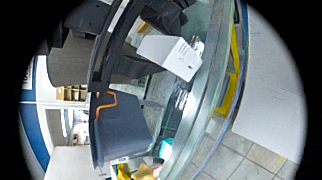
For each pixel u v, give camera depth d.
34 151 0.645
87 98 1.333
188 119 0.158
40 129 0.737
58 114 2.164
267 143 0.096
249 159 0.606
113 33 0.059
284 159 0.323
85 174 1.001
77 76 0.177
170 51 0.089
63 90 0.824
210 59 0.122
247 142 0.649
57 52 0.090
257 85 0.110
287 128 0.067
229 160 0.770
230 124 0.800
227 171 0.763
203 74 0.134
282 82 0.069
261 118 0.109
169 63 0.101
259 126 0.111
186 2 0.097
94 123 0.123
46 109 0.794
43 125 0.778
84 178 0.925
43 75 0.568
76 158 1.173
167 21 0.057
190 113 0.155
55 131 1.863
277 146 0.079
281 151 0.071
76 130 4.427
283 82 0.067
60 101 0.954
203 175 0.974
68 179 0.734
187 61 0.110
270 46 0.068
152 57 0.115
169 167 0.187
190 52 0.100
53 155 0.874
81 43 0.122
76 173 0.914
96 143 0.109
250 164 0.588
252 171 0.554
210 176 0.904
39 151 0.738
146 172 0.220
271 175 0.387
